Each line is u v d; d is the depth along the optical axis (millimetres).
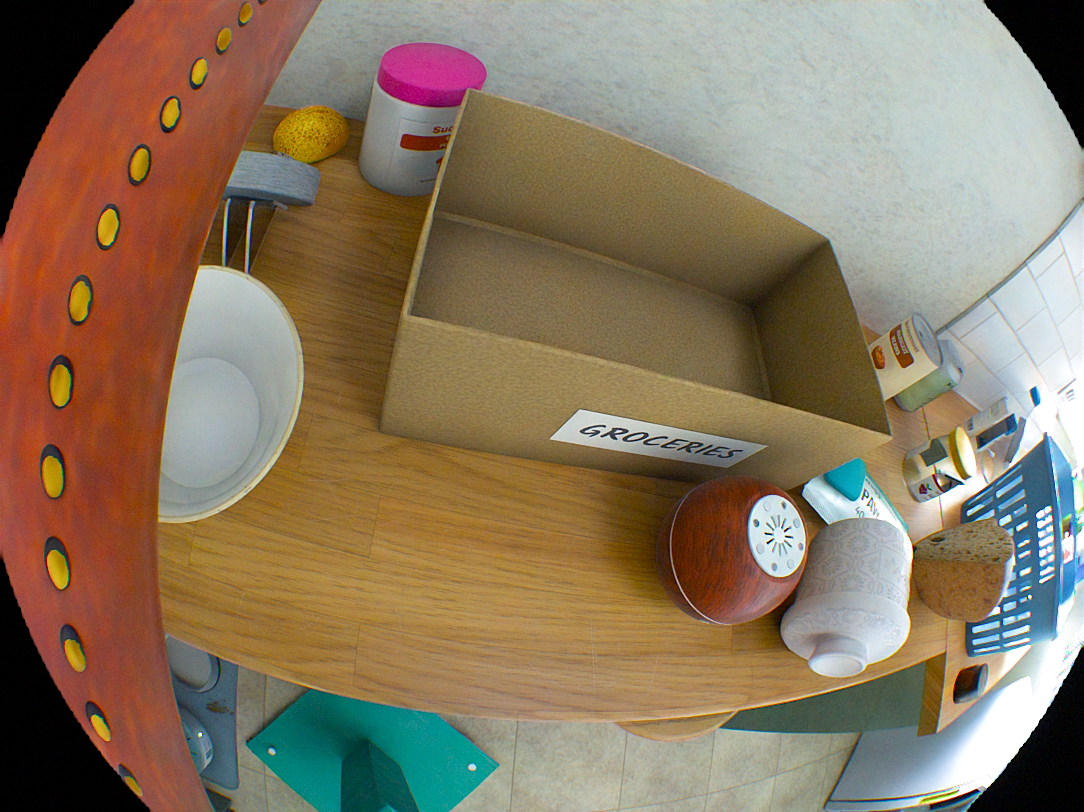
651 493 369
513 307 387
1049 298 458
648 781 1057
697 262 448
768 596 263
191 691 735
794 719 656
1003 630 394
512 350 224
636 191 377
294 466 278
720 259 443
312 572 256
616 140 334
